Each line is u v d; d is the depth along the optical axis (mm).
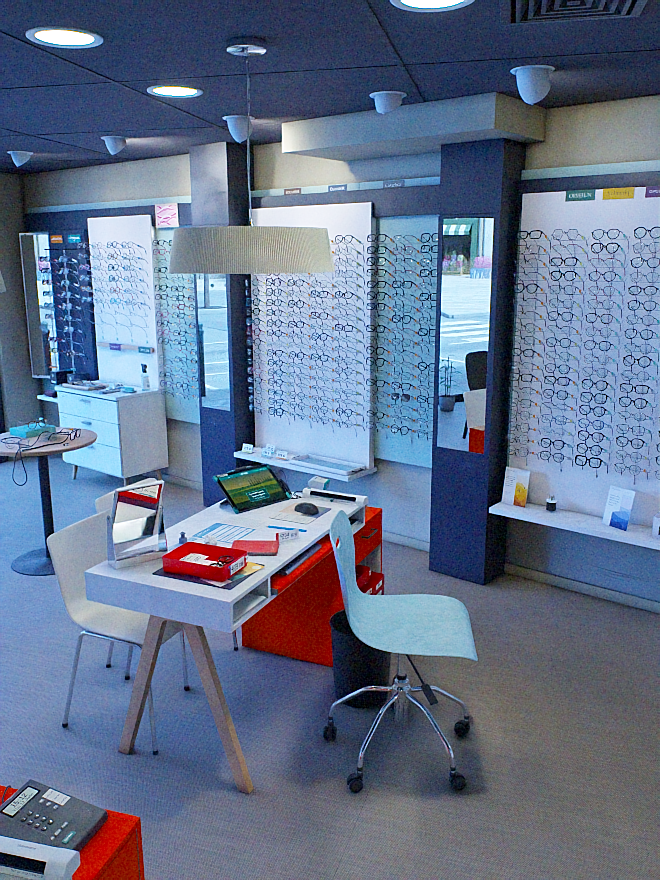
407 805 2610
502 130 3579
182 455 6195
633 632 3794
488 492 4218
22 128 4420
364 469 4890
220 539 2944
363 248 4595
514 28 2513
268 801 2632
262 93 3500
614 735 2983
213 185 5096
